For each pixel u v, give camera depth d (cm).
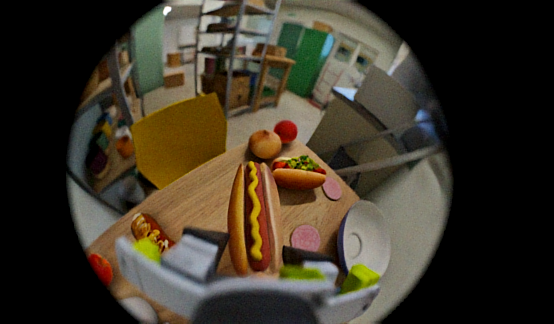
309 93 282.2
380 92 39.0
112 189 50.4
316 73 228.7
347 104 56.0
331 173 39.1
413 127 42.0
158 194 23.6
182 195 25.2
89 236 13.4
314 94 269.0
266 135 31.8
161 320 7.3
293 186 29.0
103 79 19.9
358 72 178.5
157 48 124.6
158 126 34.4
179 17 220.7
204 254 6.0
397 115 37.2
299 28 193.7
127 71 29.4
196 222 22.9
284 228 26.2
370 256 21.2
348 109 57.1
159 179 44.3
